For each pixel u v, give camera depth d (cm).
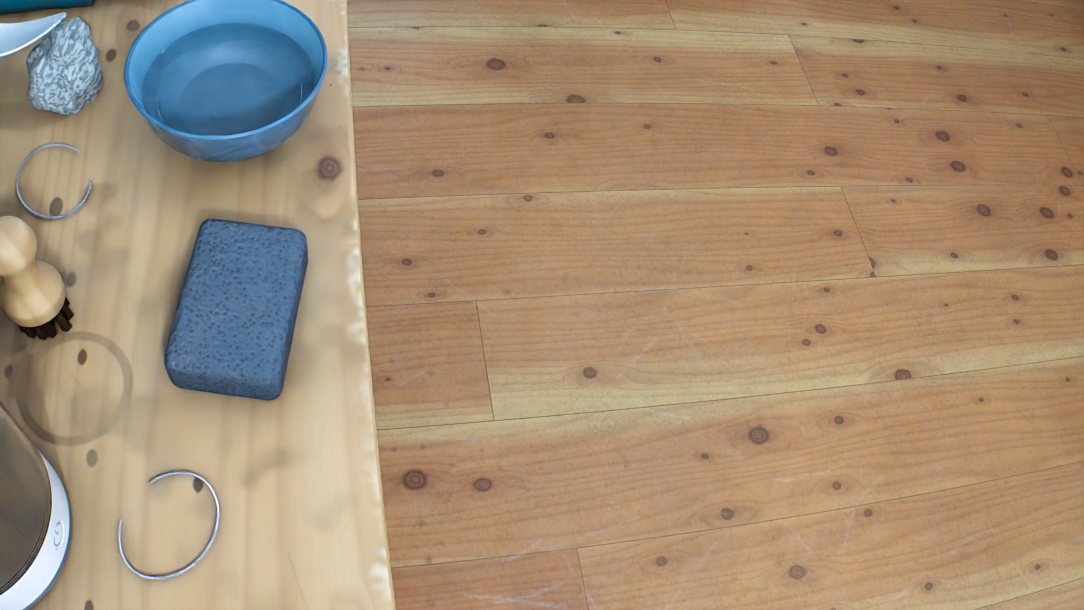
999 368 152.0
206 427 47.4
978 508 137.0
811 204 162.9
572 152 158.8
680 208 156.8
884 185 169.0
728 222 157.1
